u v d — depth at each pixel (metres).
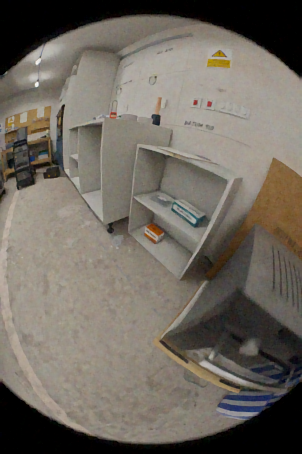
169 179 0.971
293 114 0.180
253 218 0.599
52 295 0.591
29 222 0.988
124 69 0.774
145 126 0.684
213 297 0.343
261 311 0.135
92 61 0.543
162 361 0.446
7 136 1.270
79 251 0.895
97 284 0.736
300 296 0.151
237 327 0.145
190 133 0.755
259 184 0.561
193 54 0.313
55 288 0.632
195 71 0.434
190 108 0.653
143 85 0.780
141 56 0.545
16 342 0.253
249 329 0.128
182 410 0.178
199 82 0.484
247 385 0.080
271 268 0.224
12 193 1.352
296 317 0.111
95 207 1.083
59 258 0.803
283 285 0.184
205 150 0.736
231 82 0.344
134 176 0.828
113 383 0.309
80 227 1.090
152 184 0.996
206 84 0.465
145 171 0.866
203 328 0.207
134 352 0.471
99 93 1.010
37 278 0.632
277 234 0.502
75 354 0.383
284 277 0.203
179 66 0.467
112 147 0.645
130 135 0.666
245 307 0.144
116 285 0.760
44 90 1.186
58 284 0.659
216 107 0.530
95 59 0.533
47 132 2.042
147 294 0.751
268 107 0.290
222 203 0.484
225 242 0.863
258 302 0.156
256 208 0.574
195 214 0.724
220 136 0.619
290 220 0.429
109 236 1.075
